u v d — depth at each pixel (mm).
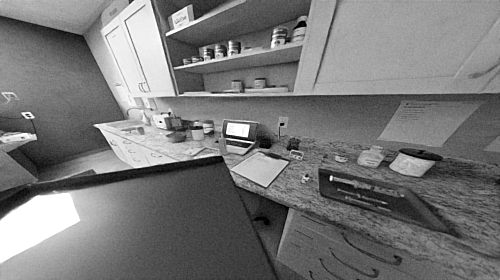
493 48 296
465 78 331
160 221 205
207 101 1270
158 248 169
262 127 1074
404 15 340
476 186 520
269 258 146
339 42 423
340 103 732
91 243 176
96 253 165
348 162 715
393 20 352
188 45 963
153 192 267
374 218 397
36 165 1980
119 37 1049
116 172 310
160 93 1092
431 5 315
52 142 2053
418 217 396
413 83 378
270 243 949
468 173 588
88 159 2274
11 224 205
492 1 278
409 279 386
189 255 161
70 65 2012
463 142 568
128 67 1187
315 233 507
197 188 276
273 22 684
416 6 326
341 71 452
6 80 1634
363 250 388
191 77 1054
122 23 939
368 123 707
